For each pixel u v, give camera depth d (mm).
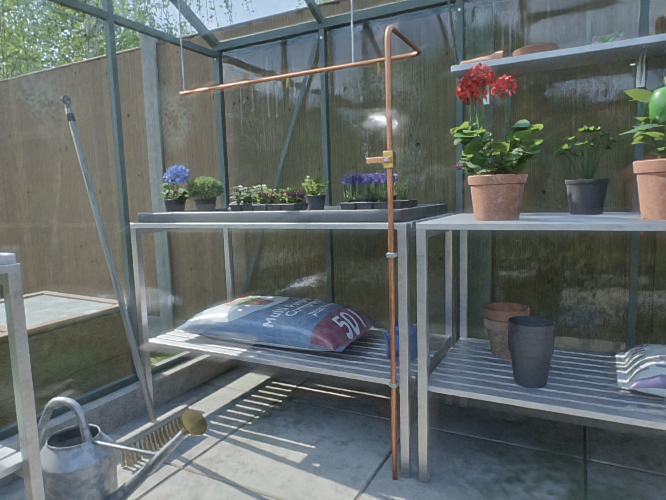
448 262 1942
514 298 2033
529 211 1972
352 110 2278
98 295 3302
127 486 1263
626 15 1746
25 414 1087
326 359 1730
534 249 1982
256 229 2618
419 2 1957
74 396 1970
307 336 1744
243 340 1894
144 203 2995
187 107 2738
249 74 2524
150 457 1679
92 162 3166
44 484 1238
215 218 1760
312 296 2507
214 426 1885
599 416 1258
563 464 1553
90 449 1285
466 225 1330
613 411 1263
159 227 1876
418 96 2128
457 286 2022
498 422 1845
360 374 1576
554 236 1939
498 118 1983
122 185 1966
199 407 2061
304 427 1854
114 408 1884
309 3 2069
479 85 1355
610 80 1788
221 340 2001
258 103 2513
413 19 2097
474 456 1616
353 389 2200
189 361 2290
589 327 1922
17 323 1066
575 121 1854
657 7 1701
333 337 1735
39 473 1119
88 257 3294
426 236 1396
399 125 2184
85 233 3278
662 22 1701
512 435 1744
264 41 2331
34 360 1821
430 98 2100
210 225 1755
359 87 2253
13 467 1095
